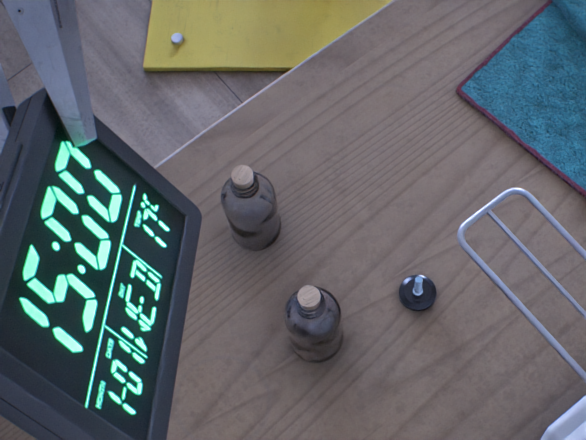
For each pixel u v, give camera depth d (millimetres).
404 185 917
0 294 416
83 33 1810
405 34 962
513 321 882
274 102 940
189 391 862
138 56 1796
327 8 1811
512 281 892
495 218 818
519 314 883
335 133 931
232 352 872
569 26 961
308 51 1785
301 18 1805
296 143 928
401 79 948
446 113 938
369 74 949
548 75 945
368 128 933
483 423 856
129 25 1815
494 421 856
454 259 897
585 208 912
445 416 857
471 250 809
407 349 874
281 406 859
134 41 1805
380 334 877
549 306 886
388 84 946
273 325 879
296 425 854
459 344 875
